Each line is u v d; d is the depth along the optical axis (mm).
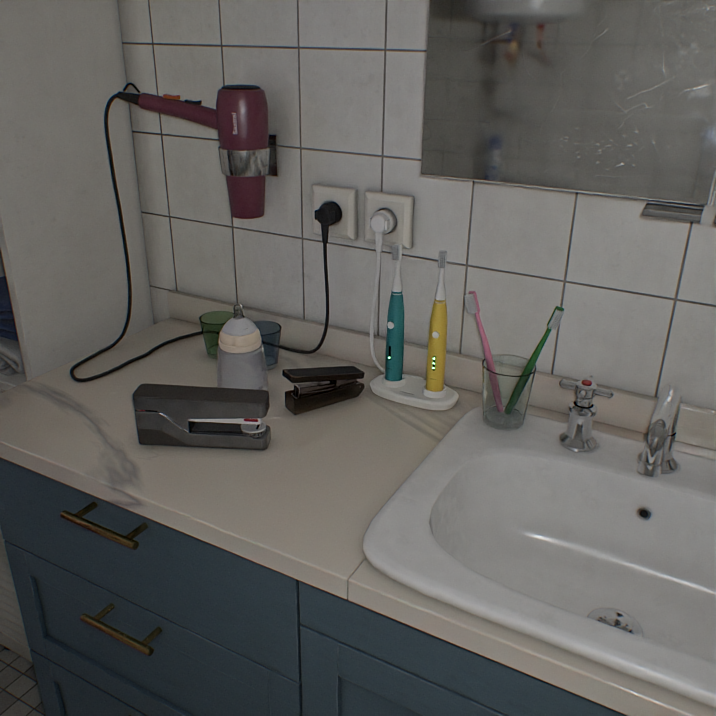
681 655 653
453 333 1164
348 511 868
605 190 825
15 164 1146
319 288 1262
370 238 1156
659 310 994
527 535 992
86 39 1213
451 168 905
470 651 763
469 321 1142
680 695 632
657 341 1010
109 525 1015
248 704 1020
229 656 986
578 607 893
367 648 841
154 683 1128
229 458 973
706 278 950
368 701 888
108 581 1070
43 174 1195
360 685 872
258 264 1310
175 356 1276
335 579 769
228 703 1045
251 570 895
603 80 785
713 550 892
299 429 1047
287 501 885
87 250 1308
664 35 742
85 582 1105
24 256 1196
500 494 988
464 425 1033
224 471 944
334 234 1188
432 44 861
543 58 806
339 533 830
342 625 848
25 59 1123
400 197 1108
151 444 998
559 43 793
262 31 1137
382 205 1124
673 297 979
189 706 1101
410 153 1089
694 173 774
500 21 815
